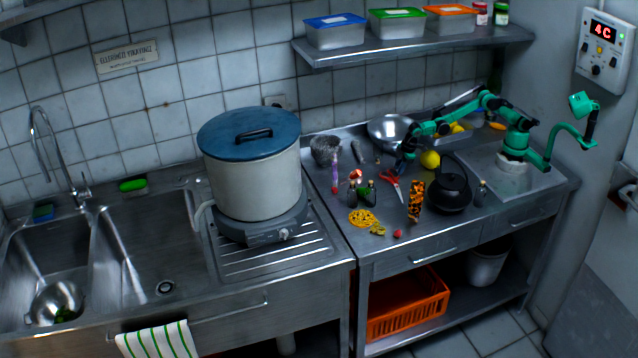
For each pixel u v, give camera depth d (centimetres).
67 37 134.5
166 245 181.8
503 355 190.6
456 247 148.0
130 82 151.8
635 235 124.9
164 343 120.5
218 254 140.5
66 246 166.4
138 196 168.4
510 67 186.4
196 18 147.4
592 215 154.9
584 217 159.9
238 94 168.6
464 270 200.2
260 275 131.9
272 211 137.3
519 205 149.1
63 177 161.8
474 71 197.9
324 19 150.8
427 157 166.6
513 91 189.0
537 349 189.7
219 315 122.5
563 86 156.6
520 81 182.3
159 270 170.9
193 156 176.7
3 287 133.6
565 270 176.6
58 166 158.6
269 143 126.7
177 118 165.7
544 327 196.1
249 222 139.3
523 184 155.7
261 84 169.4
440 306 184.8
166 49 149.9
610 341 140.8
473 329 206.2
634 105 122.2
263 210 135.9
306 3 156.9
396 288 203.1
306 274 131.2
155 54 149.2
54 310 148.7
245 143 126.6
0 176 150.9
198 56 155.3
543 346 188.2
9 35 111.8
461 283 202.8
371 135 177.9
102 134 158.5
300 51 153.6
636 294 126.0
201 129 138.1
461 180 146.2
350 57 145.0
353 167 175.1
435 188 146.7
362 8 164.6
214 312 129.0
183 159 176.0
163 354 121.7
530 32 164.2
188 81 159.2
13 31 115.6
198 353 137.7
